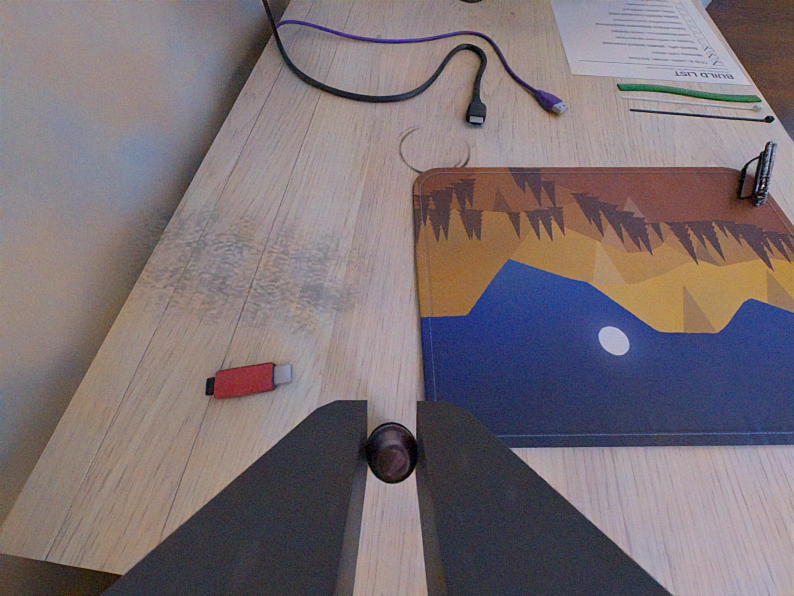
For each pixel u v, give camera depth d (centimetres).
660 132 31.0
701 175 28.0
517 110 32.4
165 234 25.1
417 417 8.7
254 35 47.8
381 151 29.6
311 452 6.7
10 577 23.8
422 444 7.2
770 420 18.9
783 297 22.6
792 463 18.2
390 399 19.6
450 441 7.1
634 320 21.7
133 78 28.9
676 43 38.3
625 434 18.5
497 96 33.4
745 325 21.6
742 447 18.5
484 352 20.7
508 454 6.7
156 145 32.3
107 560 16.0
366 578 15.8
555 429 18.6
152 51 30.5
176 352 20.9
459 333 21.2
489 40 38.0
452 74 35.2
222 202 26.7
